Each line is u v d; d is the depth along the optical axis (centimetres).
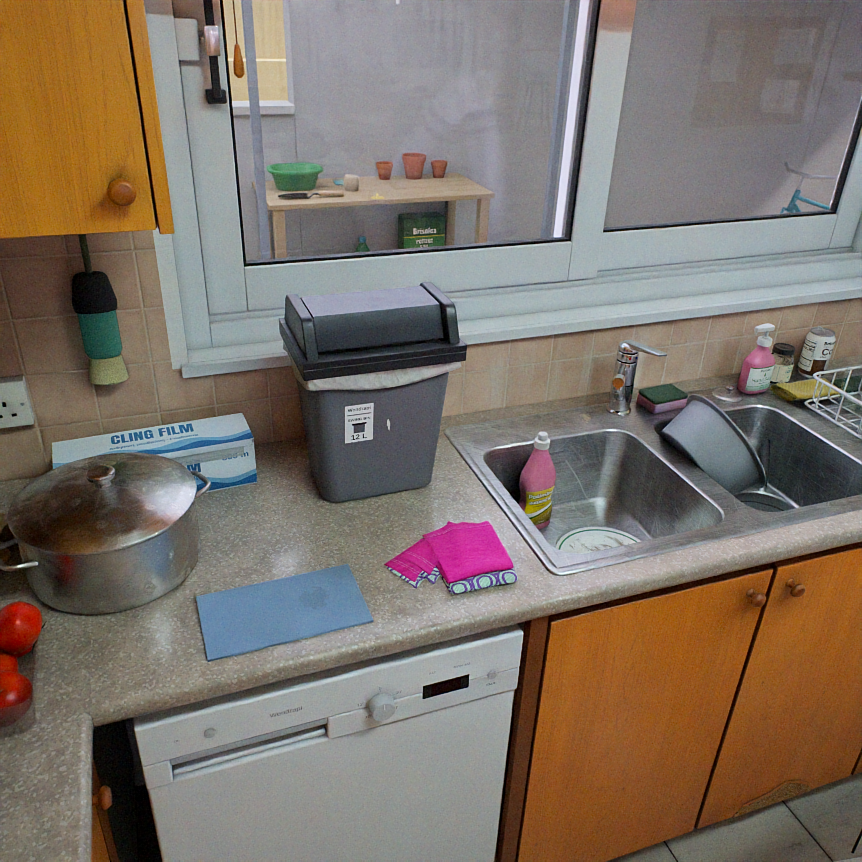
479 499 146.4
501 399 177.3
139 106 97.1
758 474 159.4
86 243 130.1
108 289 134.2
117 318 140.0
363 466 141.0
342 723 122.3
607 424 172.6
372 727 126.1
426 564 127.9
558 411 176.8
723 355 194.1
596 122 161.9
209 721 112.5
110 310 135.6
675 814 172.4
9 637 101.3
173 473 126.4
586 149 164.0
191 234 143.1
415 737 130.8
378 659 120.9
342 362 126.7
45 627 114.9
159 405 150.4
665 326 183.5
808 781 186.6
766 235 196.3
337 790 130.4
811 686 166.2
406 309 132.1
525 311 175.3
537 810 153.0
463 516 141.6
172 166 136.7
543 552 132.6
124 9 91.9
